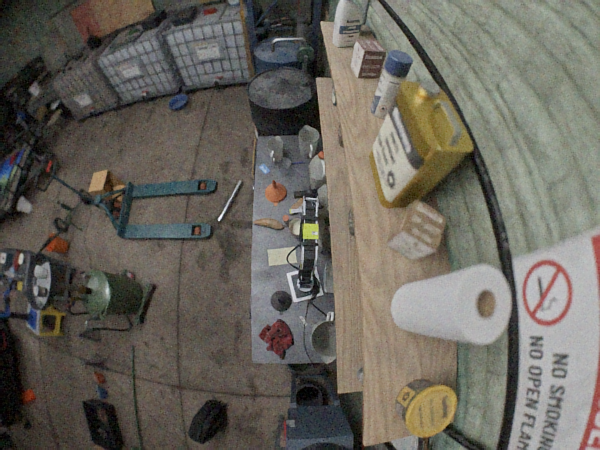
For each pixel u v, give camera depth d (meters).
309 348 1.246
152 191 2.437
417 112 0.338
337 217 0.914
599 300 0.119
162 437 1.588
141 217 2.414
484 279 0.256
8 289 1.103
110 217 2.084
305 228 1.013
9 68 1.603
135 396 1.731
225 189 2.542
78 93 2.375
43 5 1.071
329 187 0.956
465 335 0.235
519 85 0.237
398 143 0.410
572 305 0.164
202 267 2.252
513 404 0.190
